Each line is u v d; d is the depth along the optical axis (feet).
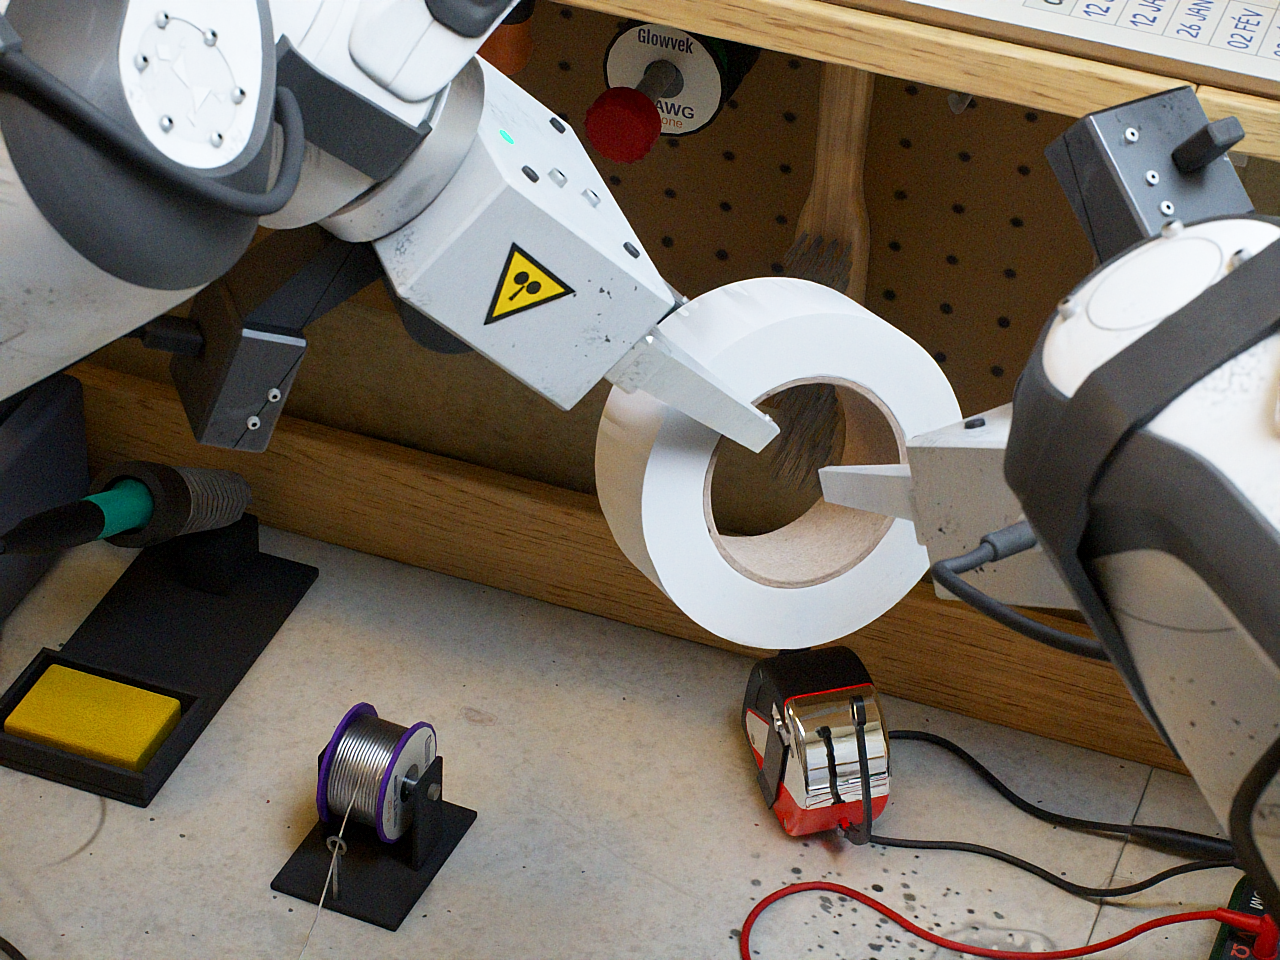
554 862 4.659
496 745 4.853
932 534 3.093
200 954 4.482
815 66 4.376
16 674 4.932
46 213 2.602
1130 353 2.318
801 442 4.460
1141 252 2.437
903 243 4.483
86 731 4.743
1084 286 2.470
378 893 4.574
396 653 5.012
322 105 2.927
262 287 3.204
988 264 4.454
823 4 3.514
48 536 4.429
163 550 5.157
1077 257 4.397
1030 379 2.416
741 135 4.479
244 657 4.958
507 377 5.011
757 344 3.408
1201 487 2.214
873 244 4.502
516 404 5.034
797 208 4.513
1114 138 2.924
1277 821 2.452
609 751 4.854
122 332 2.771
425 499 5.093
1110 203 2.926
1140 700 2.493
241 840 4.666
